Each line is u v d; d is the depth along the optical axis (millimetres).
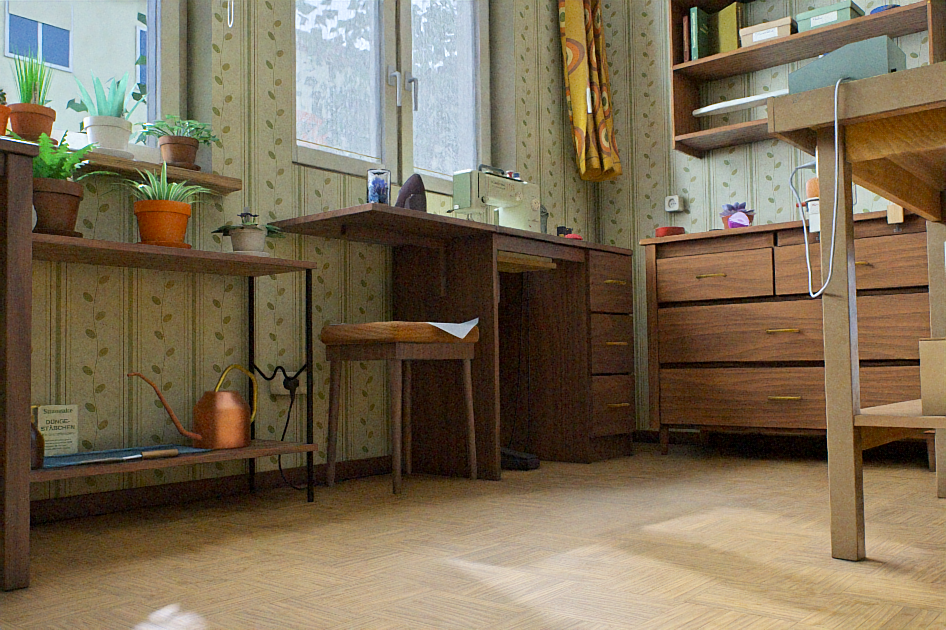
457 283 2637
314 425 2561
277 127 2501
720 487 2317
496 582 1349
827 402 1485
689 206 3531
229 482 2322
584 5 3585
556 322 3003
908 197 1859
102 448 2062
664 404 3093
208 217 2312
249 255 2059
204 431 2080
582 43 3512
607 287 3008
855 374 1478
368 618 1167
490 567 1449
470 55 3381
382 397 2779
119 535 1781
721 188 3443
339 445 2632
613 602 1226
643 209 3669
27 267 1381
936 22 2797
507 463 2782
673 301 3080
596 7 3622
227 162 2365
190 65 2410
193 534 1779
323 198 2624
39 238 1683
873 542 1596
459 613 1184
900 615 1142
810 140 1620
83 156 1824
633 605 1209
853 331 1479
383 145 2980
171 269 2176
